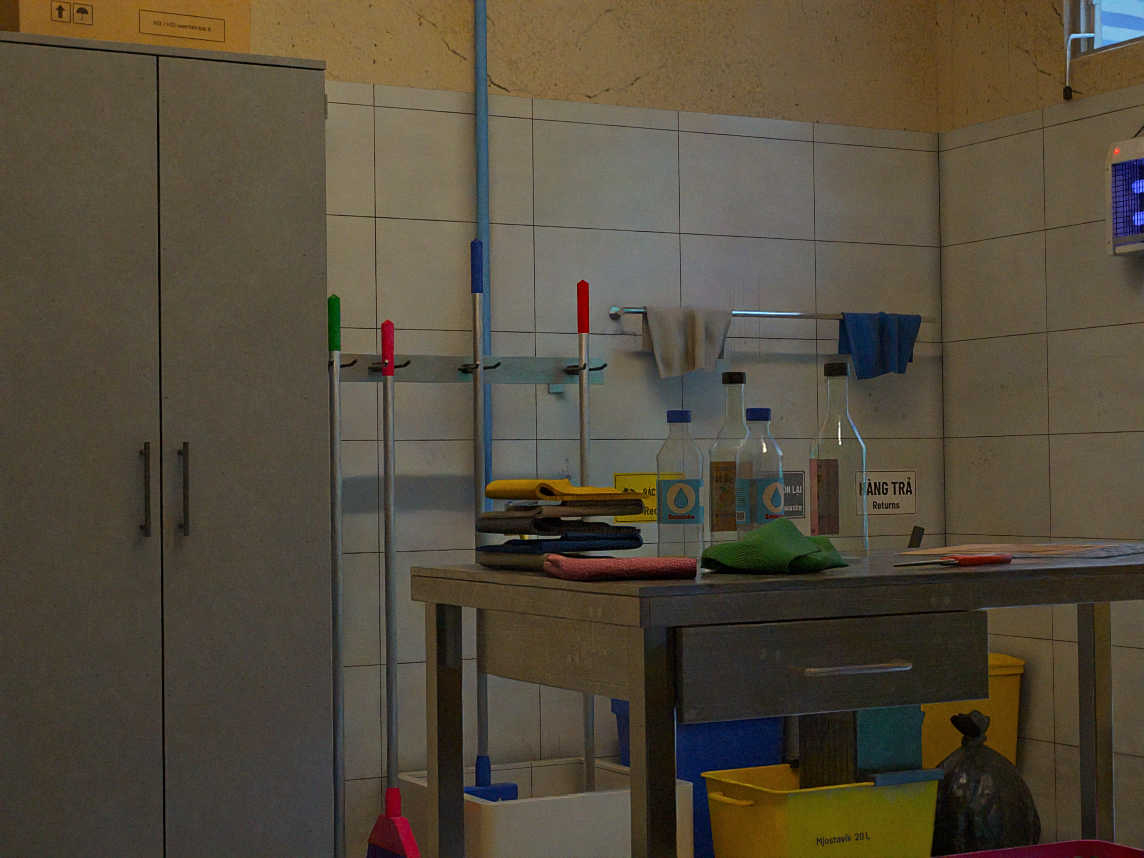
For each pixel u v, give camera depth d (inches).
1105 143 185.09
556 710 183.54
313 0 174.21
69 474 144.74
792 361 197.01
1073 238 188.84
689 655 84.36
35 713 143.13
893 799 164.98
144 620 147.08
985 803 176.87
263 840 150.97
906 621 89.82
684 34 192.23
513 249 182.68
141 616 146.98
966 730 181.96
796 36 198.45
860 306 201.12
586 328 173.70
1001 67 198.02
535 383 174.02
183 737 148.24
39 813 143.08
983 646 91.88
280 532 152.26
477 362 166.86
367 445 175.35
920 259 204.88
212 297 150.19
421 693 177.18
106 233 146.49
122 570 146.40
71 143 145.44
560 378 175.14
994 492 198.77
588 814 161.54
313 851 152.85
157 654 147.47
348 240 175.01
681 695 84.30
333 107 174.66
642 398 188.76
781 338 196.46
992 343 199.01
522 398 182.72
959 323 203.47
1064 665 189.98
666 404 190.00
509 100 182.89
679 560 88.02
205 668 149.18
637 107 189.36
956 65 204.08
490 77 182.20
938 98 206.62
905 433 203.36
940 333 205.86
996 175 198.46
